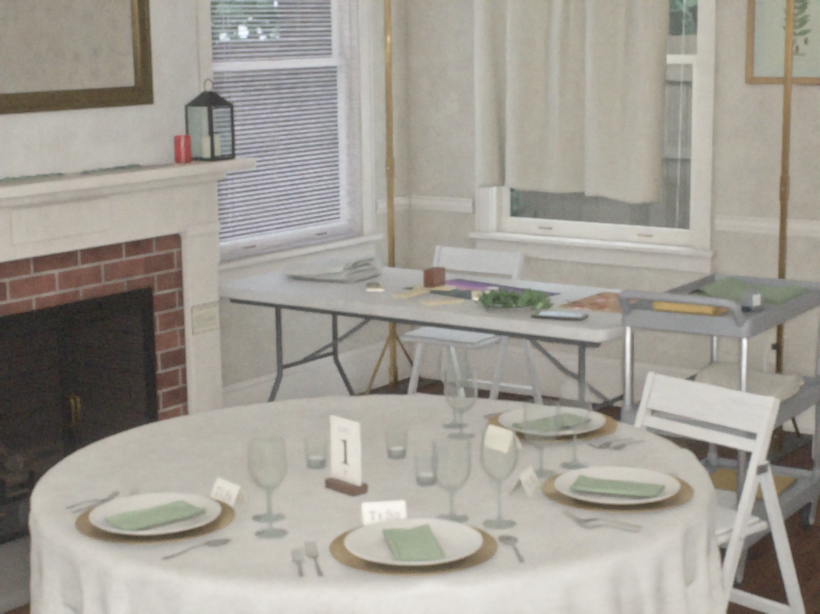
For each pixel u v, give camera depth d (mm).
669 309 5077
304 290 6310
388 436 4006
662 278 7209
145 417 5916
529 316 5696
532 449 3867
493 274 7744
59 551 3243
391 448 3818
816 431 5586
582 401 5734
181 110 5947
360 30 7501
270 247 7220
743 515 4222
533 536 3220
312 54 10494
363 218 7663
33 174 5400
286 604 2935
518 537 3215
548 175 7023
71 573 3220
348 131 7604
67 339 5558
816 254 6765
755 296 5123
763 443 4238
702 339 7139
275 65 7130
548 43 6942
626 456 3794
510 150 7045
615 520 3316
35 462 5501
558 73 6870
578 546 3153
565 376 7578
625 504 3403
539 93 7003
